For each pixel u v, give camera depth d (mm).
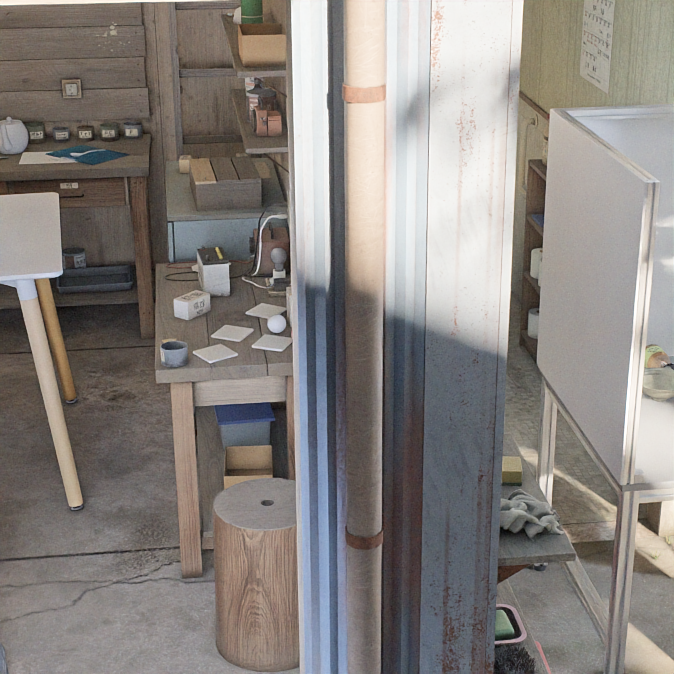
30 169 5813
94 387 5686
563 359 3806
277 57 4346
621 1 4901
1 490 4848
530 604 4149
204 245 4611
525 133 6136
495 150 2076
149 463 5037
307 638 2386
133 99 6325
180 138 6129
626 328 3261
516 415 5401
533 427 5298
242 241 4956
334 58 2002
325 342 2168
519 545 2465
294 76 2002
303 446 2239
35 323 4488
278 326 4218
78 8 6137
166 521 4634
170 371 3987
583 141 3510
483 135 2065
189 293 4413
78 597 4199
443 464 2277
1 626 4056
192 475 4156
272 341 4166
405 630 2407
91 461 5055
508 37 2012
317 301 2146
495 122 2059
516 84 2041
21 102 6266
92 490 4844
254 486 3899
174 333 4254
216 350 4101
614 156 3296
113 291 6286
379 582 2290
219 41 6292
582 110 3777
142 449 5146
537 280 5821
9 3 1842
